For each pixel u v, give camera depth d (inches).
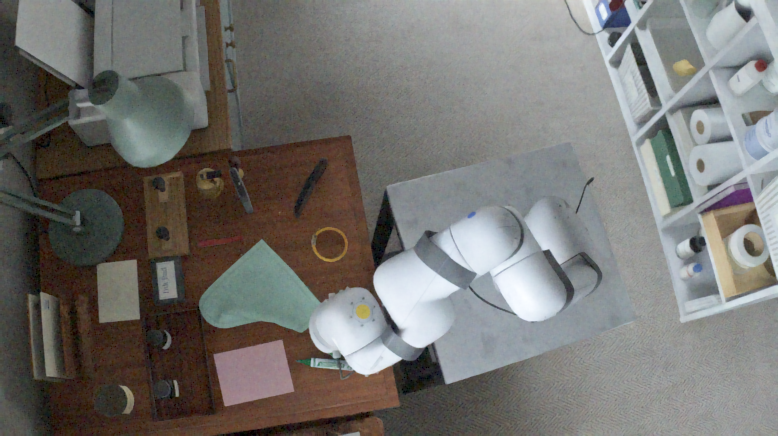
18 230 50.17
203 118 55.76
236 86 63.43
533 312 34.51
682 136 80.70
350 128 90.14
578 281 36.88
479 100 93.32
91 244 49.87
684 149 80.88
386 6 96.95
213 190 51.85
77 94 32.37
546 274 34.65
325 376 49.44
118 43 53.78
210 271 51.11
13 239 48.88
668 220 86.02
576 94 95.25
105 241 50.11
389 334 33.96
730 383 83.61
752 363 84.78
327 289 51.55
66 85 58.30
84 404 46.83
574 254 40.78
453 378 48.57
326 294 51.42
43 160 55.81
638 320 85.34
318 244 52.61
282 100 90.56
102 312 49.16
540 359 82.60
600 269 40.16
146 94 33.42
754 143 66.31
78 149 56.45
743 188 69.86
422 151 90.04
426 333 33.39
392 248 85.45
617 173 91.85
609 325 50.88
